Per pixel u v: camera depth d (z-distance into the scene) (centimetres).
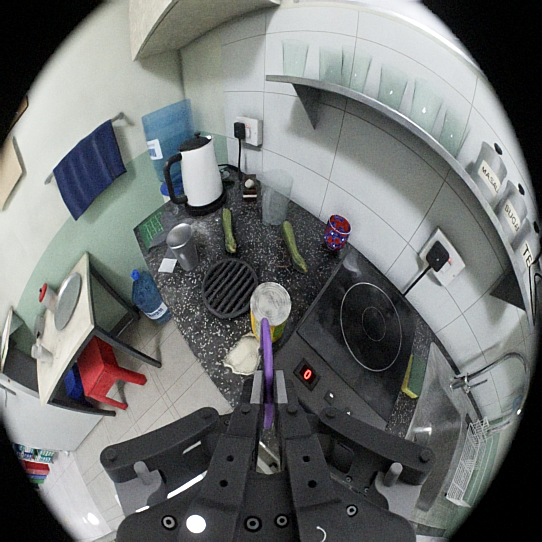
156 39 17.5
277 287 31.6
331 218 46.9
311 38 17.9
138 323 123.1
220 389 31.6
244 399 8.4
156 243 48.4
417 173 23.3
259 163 62.2
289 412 6.5
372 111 23.3
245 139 54.7
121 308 108.8
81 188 41.9
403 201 30.3
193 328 37.6
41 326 34.0
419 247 31.9
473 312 19.7
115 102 35.4
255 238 51.3
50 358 29.8
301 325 32.0
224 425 6.4
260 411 7.6
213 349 35.6
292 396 8.6
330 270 46.4
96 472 45.3
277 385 9.1
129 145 58.1
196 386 104.5
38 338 32.1
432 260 26.0
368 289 36.0
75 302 46.1
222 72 41.3
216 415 6.4
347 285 36.4
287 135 45.5
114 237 79.8
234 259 45.3
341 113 29.4
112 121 38.2
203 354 34.9
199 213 55.4
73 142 27.6
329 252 49.7
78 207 44.6
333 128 33.9
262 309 29.4
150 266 45.9
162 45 24.5
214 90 50.3
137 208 85.0
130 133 54.2
